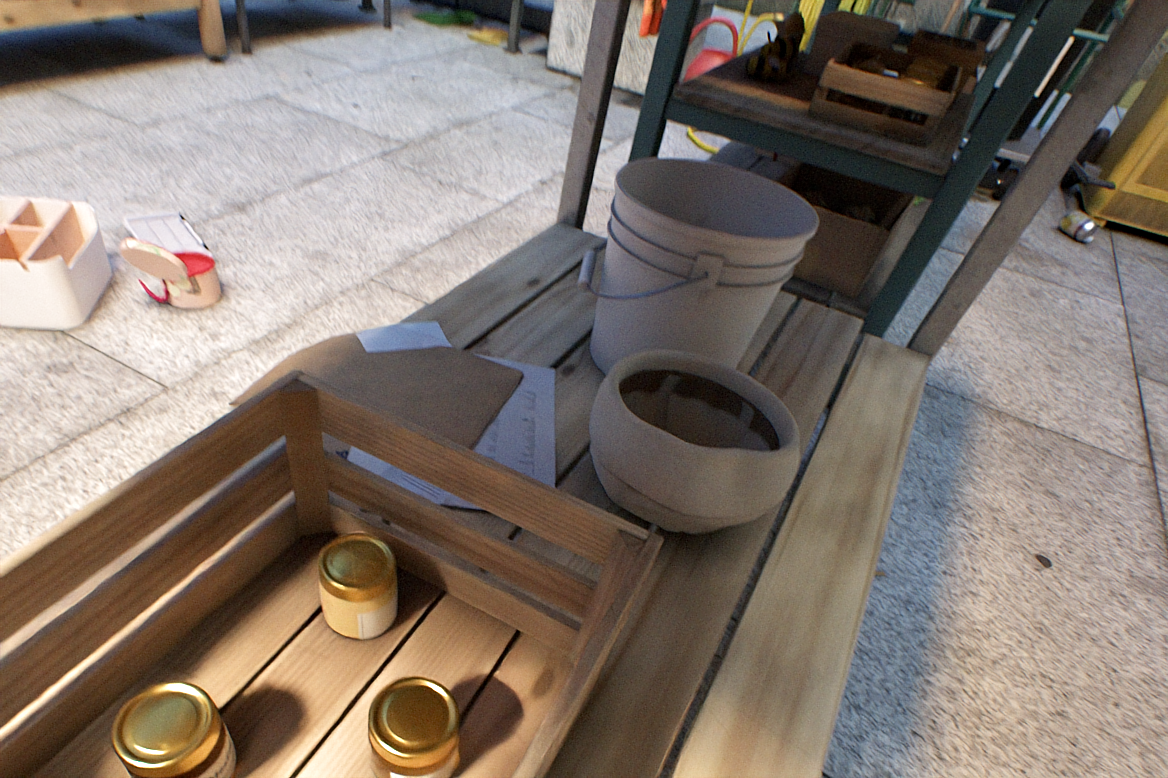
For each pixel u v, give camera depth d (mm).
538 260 1012
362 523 551
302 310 1331
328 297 1377
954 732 847
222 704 466
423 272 1499
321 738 459
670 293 694
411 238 1605
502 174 1960
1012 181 2283
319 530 578
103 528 380
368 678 493
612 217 711
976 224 2160
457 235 1648
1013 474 1244
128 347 1181
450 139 2110
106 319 1231
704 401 690
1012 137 2314
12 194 1514
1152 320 1807
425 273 1497
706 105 1112
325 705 474
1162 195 2151
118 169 1669
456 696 491
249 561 525
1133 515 1202
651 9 1213
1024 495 1204
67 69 2122
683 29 1062
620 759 483
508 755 465
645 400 690
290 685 481
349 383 733
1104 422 1412
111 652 436
